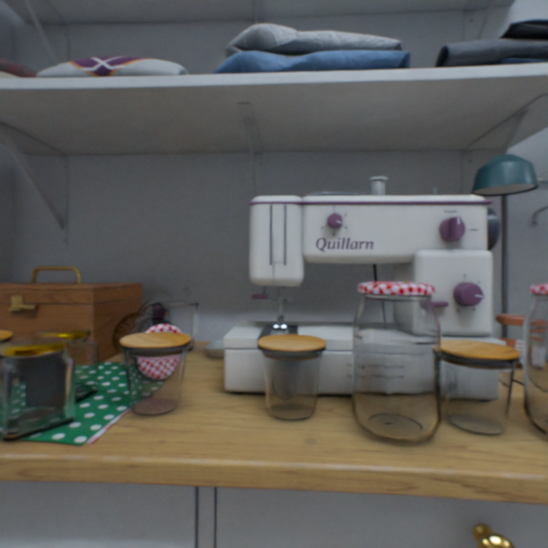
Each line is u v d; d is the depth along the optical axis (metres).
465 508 0.355
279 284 0.550
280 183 0.912
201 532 0.373
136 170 0.935
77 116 0.701
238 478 0.335
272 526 0.367
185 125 0.742
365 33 0.903
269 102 0.638
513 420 0.435
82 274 0.941
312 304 0.904
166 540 0.373
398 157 0.895
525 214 0.876
